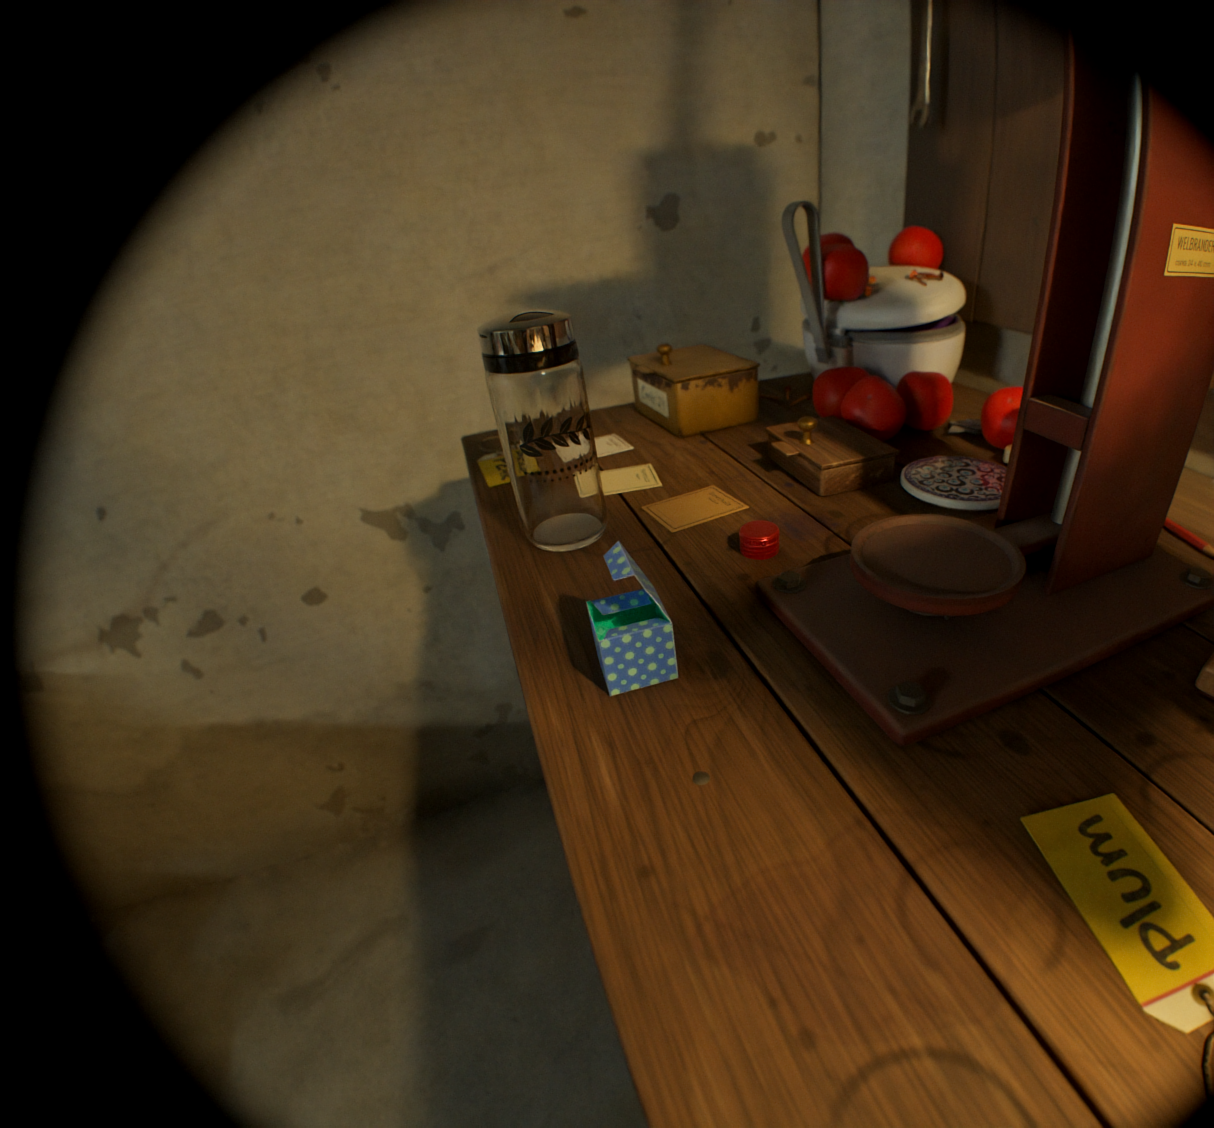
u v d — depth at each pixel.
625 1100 0.834
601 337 0.919
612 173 0.802
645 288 0.906
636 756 0.283
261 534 0.866
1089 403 0.309
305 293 0.732
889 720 0.278
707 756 0.280
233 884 1.147
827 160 0.879
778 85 0.811
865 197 0.831
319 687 1.033
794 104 0.833
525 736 1.277
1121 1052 0.165
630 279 0.890
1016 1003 0.185
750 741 0.286
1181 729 0.271
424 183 0.721
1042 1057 0.169
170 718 0.942
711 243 0.906
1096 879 0.215
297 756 1.082
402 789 1.220
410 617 1.036
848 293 0.608
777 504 0.496
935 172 0.657
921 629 0.329
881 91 0.728
